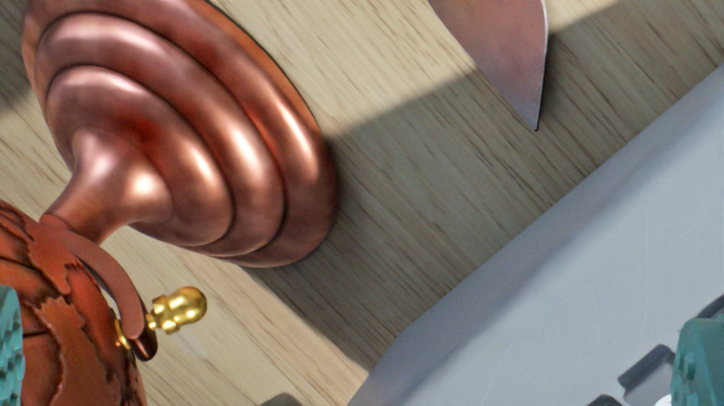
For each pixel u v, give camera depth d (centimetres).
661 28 36.5
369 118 42.9
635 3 36.4
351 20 40.8
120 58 43.0
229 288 51.3
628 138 39.1
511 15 37.8
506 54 38.6
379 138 43.2
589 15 37.2
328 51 41.9
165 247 51.6
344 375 51.5
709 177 34.2
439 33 39.7
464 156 42.1
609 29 37.2
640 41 37.0
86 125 44.1
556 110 39.6
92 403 36.5
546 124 40.0
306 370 52.4
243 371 54.3
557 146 40.3
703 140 33.9
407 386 39.6
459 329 38.7
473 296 40.7
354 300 48.5
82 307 37.9
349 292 48.4
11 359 17.8
